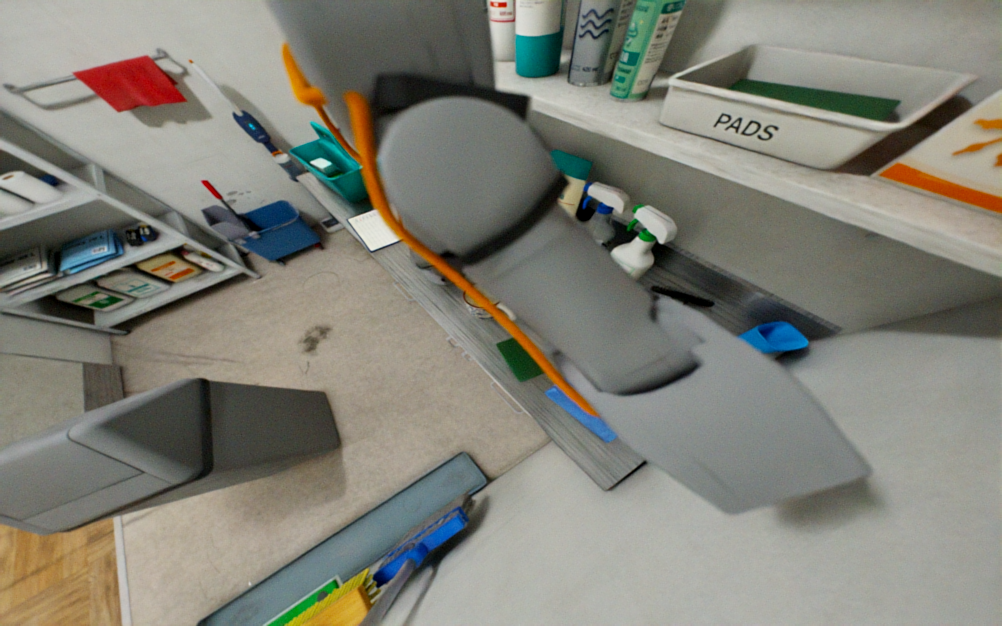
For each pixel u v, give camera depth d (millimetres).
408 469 1190
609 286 121
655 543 287
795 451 109
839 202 239
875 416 270
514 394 533
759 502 113
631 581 261
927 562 154
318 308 1702
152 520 1163
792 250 449
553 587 318
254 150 1576
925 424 231
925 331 348
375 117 107
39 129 1149
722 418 117
